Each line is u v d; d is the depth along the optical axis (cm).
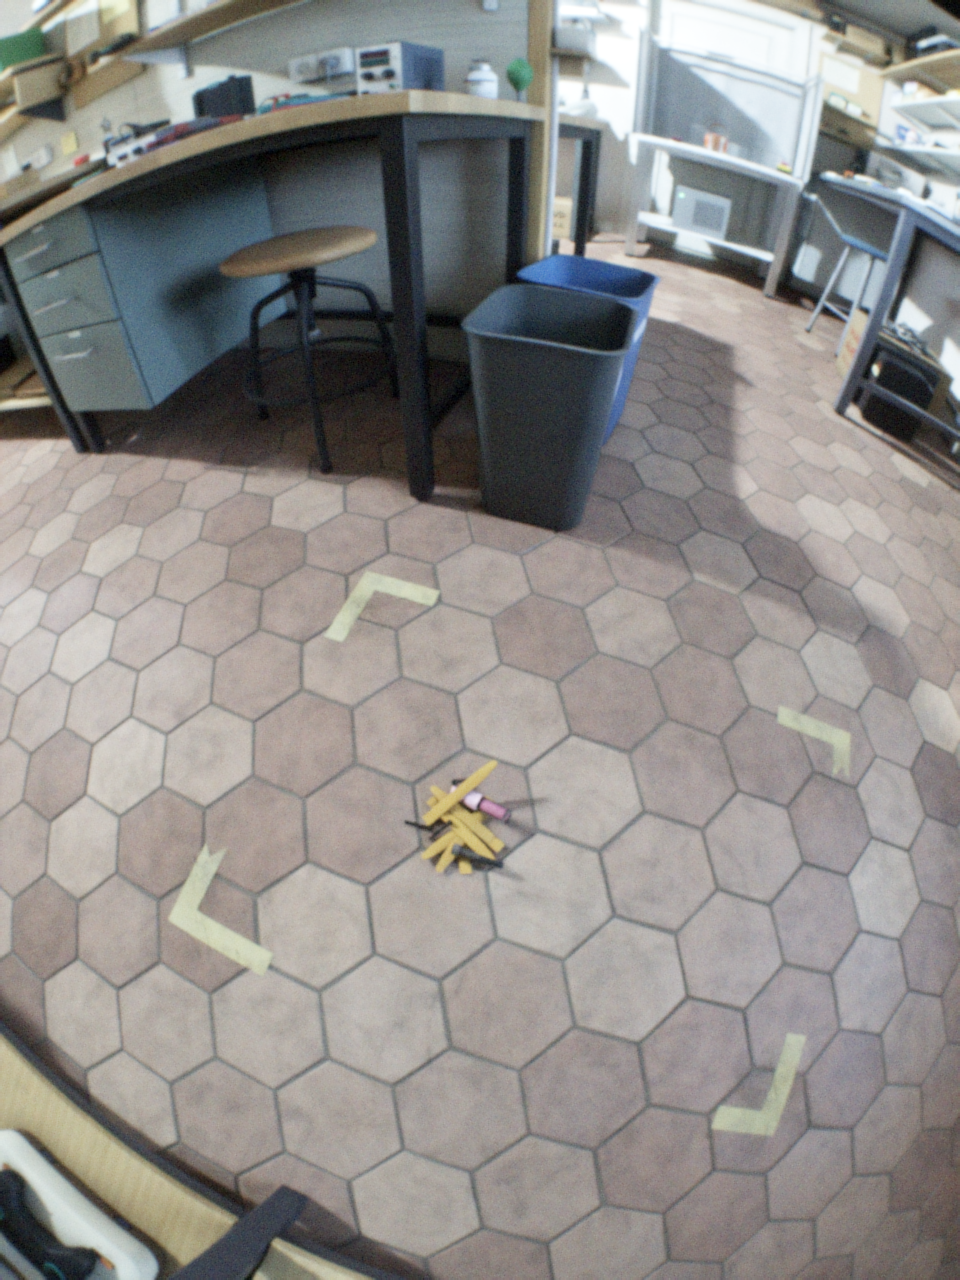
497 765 79.6
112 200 58.7
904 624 92.9
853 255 160.8
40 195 67.2
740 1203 46.2
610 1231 46.5
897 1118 48.1
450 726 82.6
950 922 62.8
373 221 102.8
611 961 65.8
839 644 89.9
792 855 71.4
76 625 94.5
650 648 89.1
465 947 67.3
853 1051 55.6
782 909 67.6
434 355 138.0
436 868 71.7
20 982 61.0
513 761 79.8
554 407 77.2
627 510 105.7
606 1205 49.0
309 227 107.3
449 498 107.2
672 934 67.4
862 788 75.8
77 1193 32.1
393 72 46.4
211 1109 55.2
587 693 85.1
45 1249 22.6
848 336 144.3
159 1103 54.7
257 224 98.9
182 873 71.6
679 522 104.4
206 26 36.7
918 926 63.5
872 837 71.9
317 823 75.6
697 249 241.6
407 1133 55.1
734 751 79.8
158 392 103.4
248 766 79.8
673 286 191.0
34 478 125.2
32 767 79.4
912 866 68.8
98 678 88.1
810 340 173.3
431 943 67.6
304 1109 56.3
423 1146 54.2
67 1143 37.4
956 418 126.0
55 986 61.5
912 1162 42.8
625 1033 61.0
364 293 98.0
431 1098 57.6
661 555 99.6
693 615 92.6
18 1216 24.3
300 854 73.4
